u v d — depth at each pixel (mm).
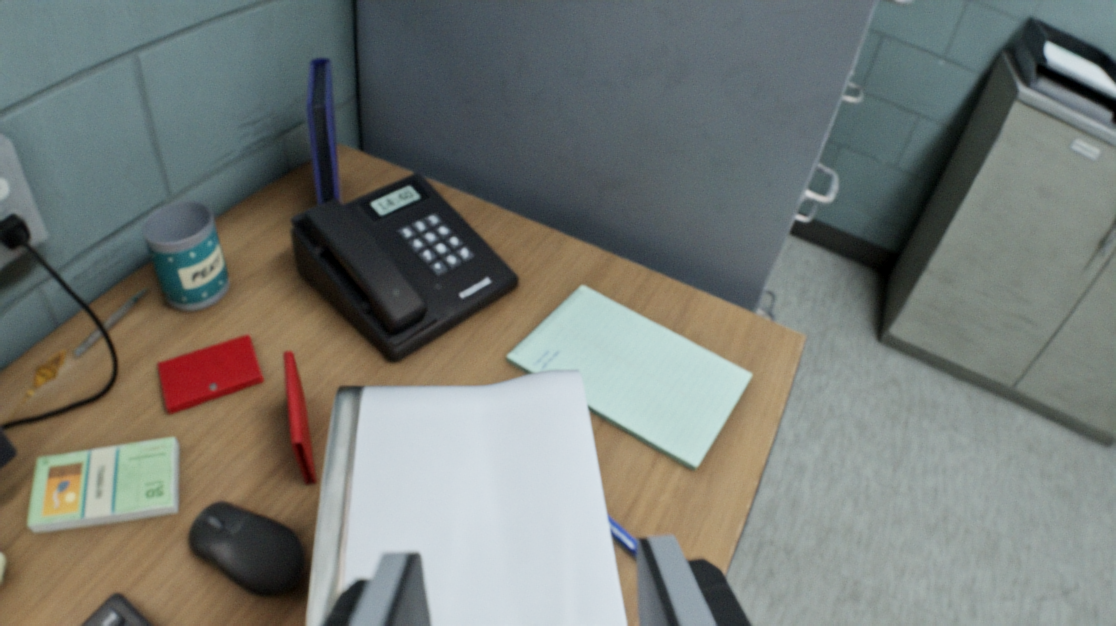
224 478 531
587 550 302
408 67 890
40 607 400
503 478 336
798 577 1306
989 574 1339
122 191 649
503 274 760
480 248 771
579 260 835
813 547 1367
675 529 565
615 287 805
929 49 1723
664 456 625
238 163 806
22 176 489
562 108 818
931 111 1824
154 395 581
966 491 1526
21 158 511
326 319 697
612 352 710
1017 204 1469
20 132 500
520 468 340
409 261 723
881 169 2009
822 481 1508
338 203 696
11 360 572
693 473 614
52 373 570
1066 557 1383
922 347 1837
